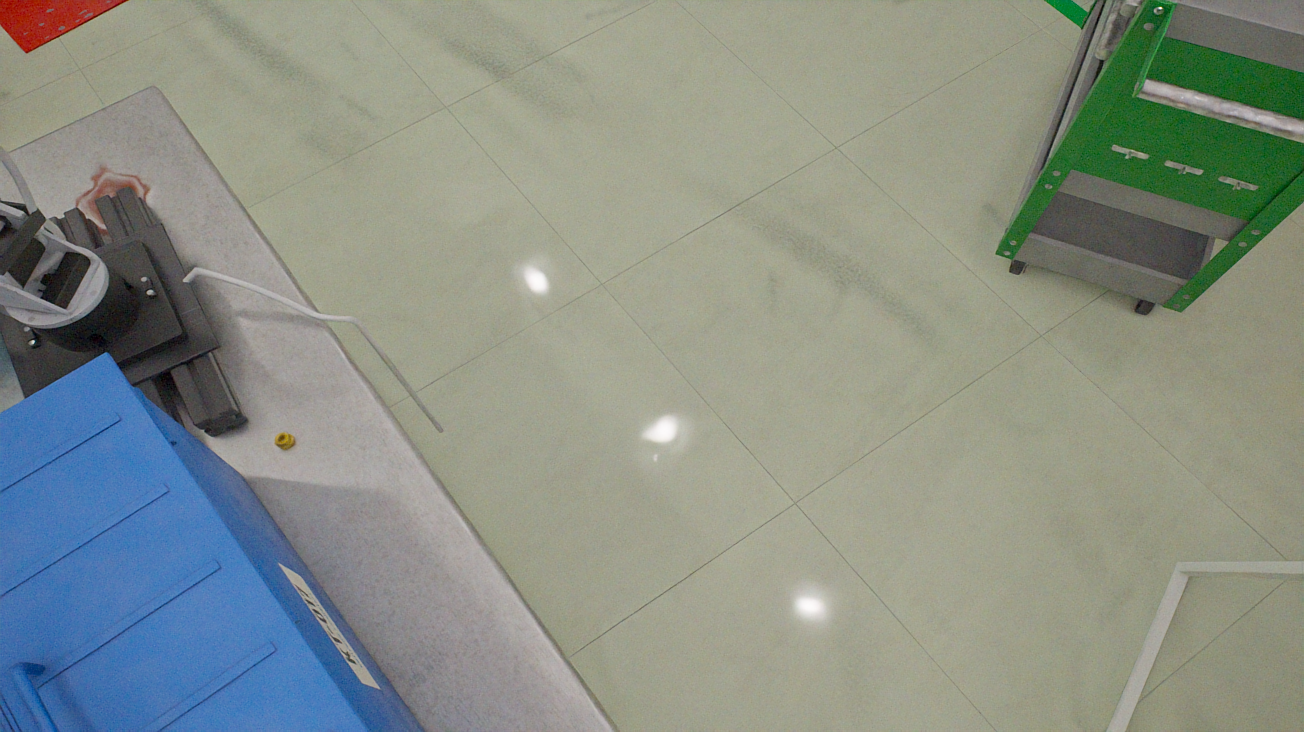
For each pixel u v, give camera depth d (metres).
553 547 1.725
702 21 2.272
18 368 0.991
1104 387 1.843
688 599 1.680
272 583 0.681
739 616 1.666
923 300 1.933
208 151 2.128
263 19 2.299
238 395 1.024
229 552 0.684
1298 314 1.905
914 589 1.681
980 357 1.875
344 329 1.926
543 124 2.145
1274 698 1.593
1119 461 1.777
